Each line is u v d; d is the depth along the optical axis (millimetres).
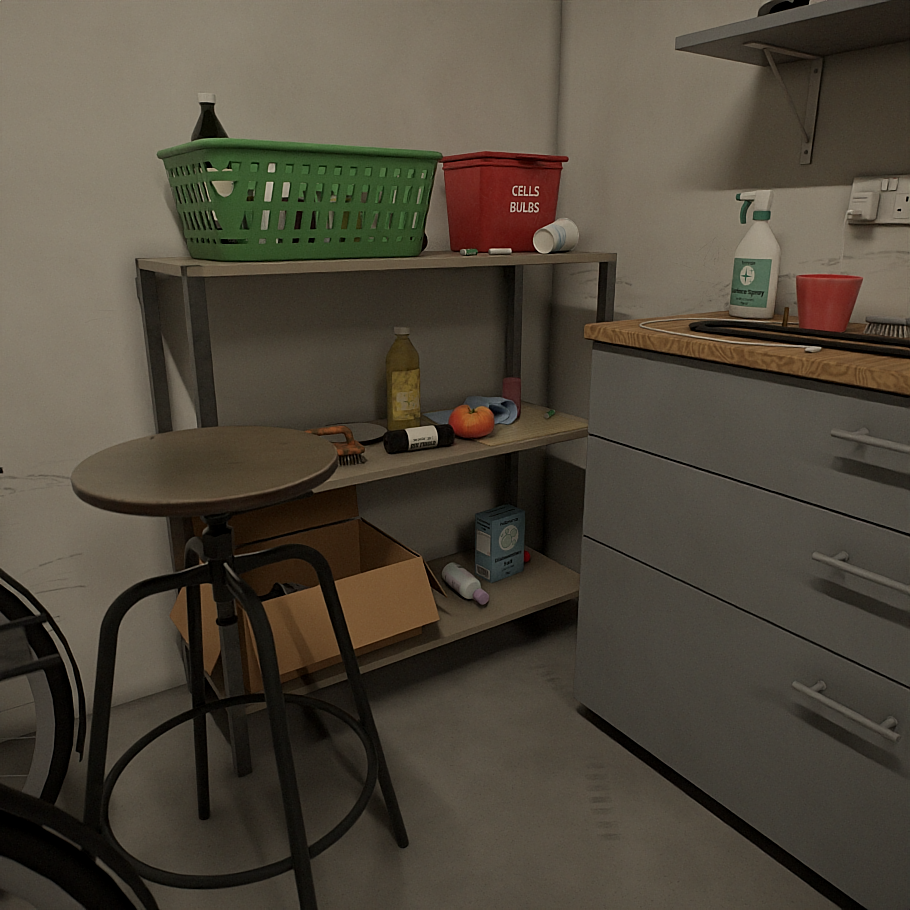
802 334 1313
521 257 1614
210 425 1323
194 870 1313
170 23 1485
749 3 1550
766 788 1287
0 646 676
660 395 1340
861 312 1467
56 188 1445
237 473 936
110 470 940
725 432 1238
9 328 1459
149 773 1547
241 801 1472
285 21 1605
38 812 682
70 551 1624
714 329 1312
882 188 1383
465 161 1722
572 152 2039
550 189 1785
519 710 1750
